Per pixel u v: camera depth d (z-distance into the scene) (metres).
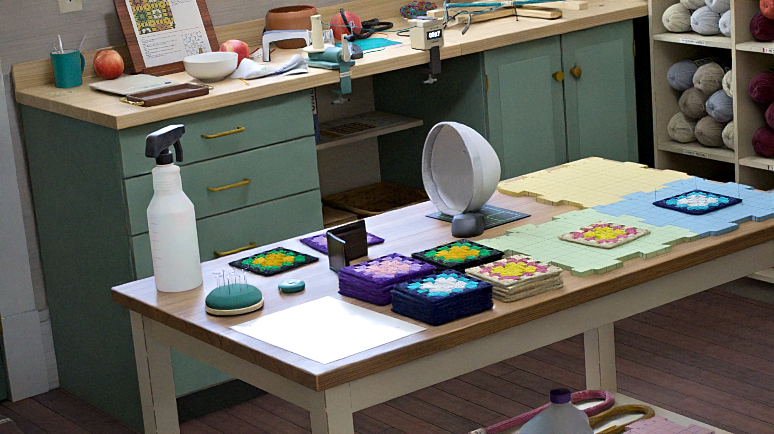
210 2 5.083
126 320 4.506
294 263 3.296
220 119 4.474
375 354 2.792
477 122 5.056
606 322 3.137
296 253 3.386
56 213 4.718
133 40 4.773
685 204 3.440
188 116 4.416
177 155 3.213
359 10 5.359
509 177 5.098
